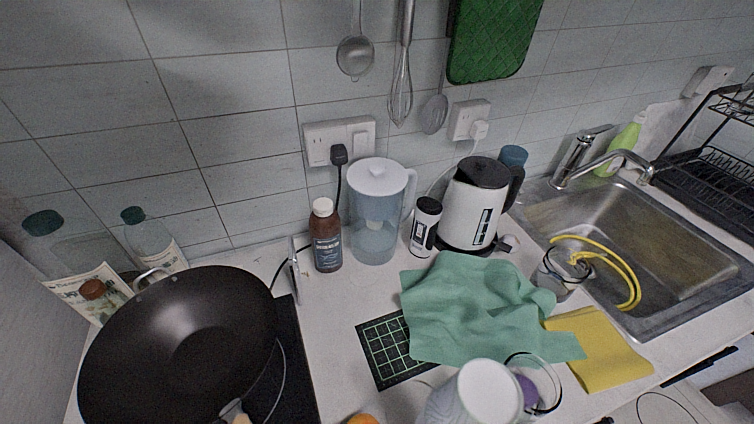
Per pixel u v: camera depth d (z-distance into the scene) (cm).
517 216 89.6
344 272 73.6
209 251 74.6
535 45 69.2
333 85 58.6
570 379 58.2
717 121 112.9
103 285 49.9
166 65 47.2
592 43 74.8
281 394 50.5
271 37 49.8
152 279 70.2
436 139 77.1
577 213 107.9
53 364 56.9
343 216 83.4
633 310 89.4
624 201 102.8
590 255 102.4
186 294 58.0
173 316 56.5
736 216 87.1
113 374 47.6
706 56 94.5
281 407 49.2
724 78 94.7
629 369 57.9
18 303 52.8
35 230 44.9
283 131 61.1
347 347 60.9
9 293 51.6
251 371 49.7
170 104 50.9
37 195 52.7
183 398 49.0
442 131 76.1
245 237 75.8
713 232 88.3
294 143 63.7
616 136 97.6
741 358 121.8
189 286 58.1
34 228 44.8
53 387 55.7
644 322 67.0
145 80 47.5
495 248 80.8
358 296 69.1
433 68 63.9
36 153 48.7
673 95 102.1
